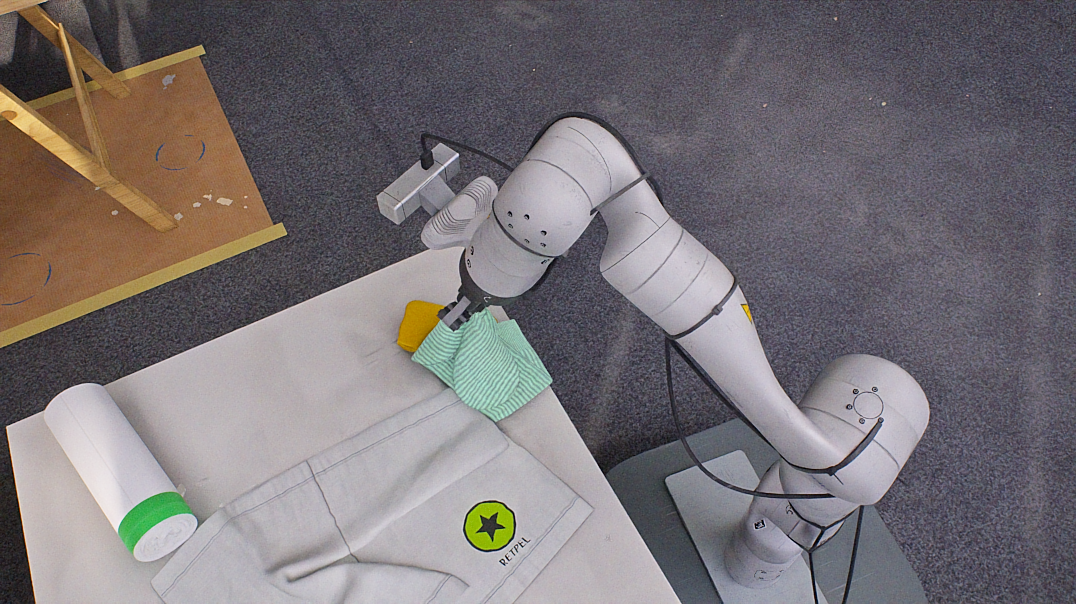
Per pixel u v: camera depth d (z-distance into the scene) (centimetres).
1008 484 166.1
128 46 250.6
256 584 85.3
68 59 207.7
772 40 244.9
